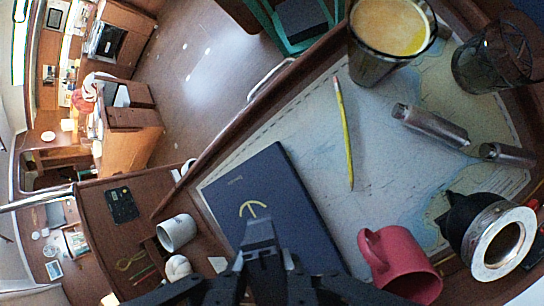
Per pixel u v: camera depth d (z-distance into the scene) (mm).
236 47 1184
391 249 144
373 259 133
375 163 196
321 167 232
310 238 228
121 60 1759
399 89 169
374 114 189
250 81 1163
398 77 167
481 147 110
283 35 862
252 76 1151
